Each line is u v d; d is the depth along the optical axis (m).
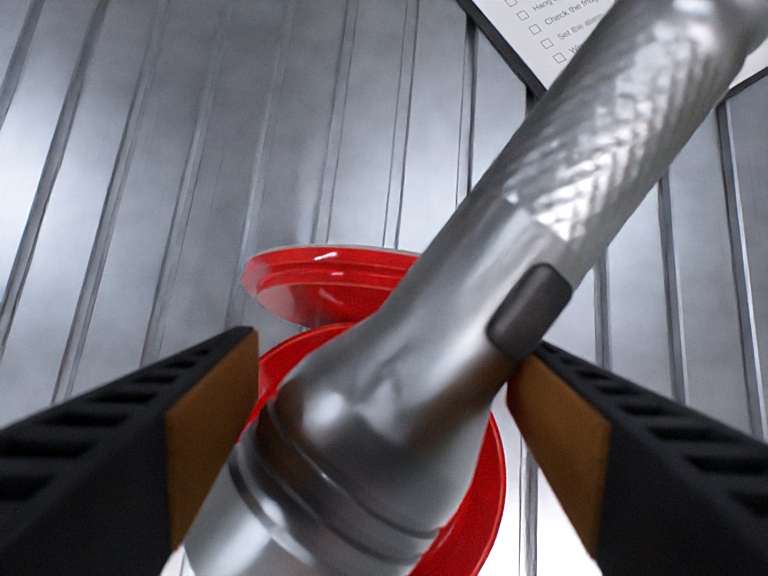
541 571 0.312
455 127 0.397
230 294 0.355
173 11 0.420
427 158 0.389
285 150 0.387
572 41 0.418
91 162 0.380
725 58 0.102
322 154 0.387
